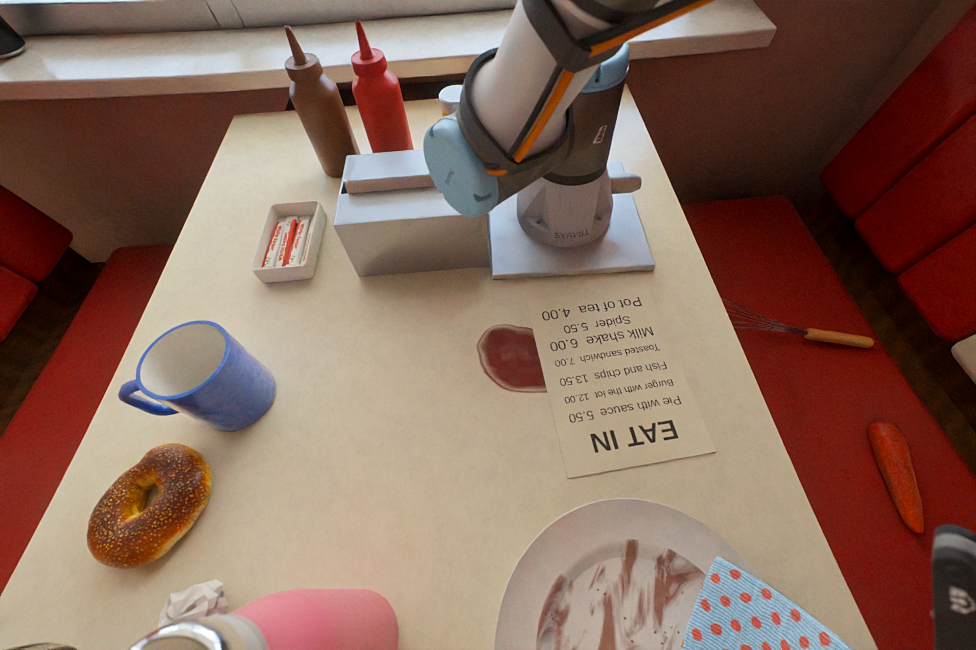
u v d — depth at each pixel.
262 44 0.752
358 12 0.777
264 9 0.767
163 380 0.393
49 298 0.936
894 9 0.801
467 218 0.462
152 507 0.369
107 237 1.143
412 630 0.336
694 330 0.471
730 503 0.375
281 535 0.378
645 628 0.326
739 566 0.334
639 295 0.498
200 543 0.378
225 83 0.716
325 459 0.413
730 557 0.338
